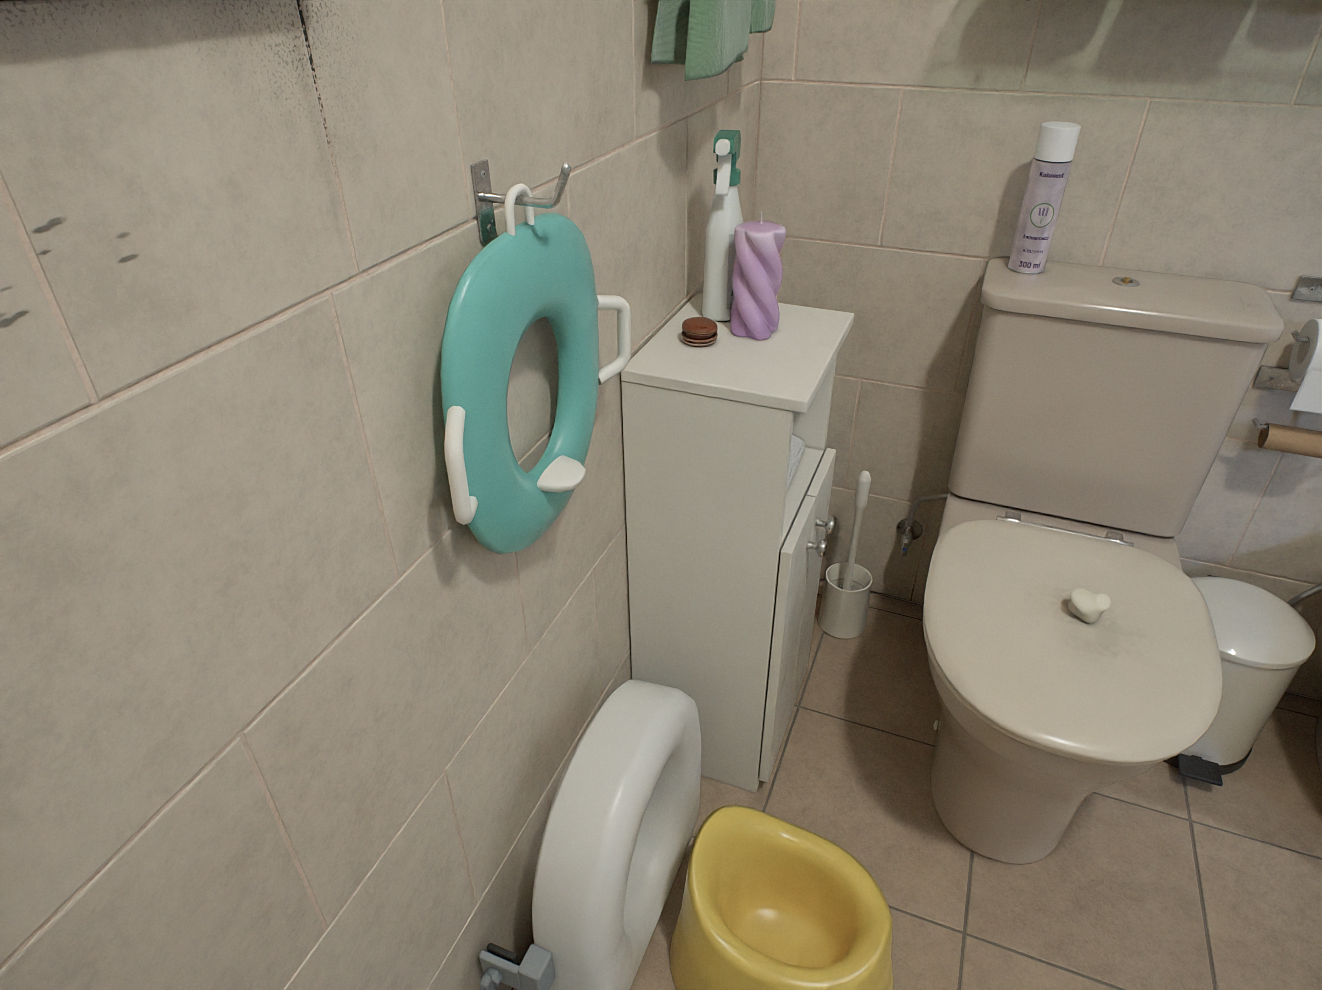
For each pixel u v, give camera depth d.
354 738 0.687
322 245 0.544
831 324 1.166
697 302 1.239
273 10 0.473
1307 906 1.237
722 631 1.231
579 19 0.790
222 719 0.546
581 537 1.053
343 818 0.696
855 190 1.403
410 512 0.696
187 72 0.432
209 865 0.562
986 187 1.325
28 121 0.367
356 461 0.619
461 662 0.830
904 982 1.150
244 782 0.577
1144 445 1.260
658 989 1.144
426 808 0.824
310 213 0.529
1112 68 1.184
